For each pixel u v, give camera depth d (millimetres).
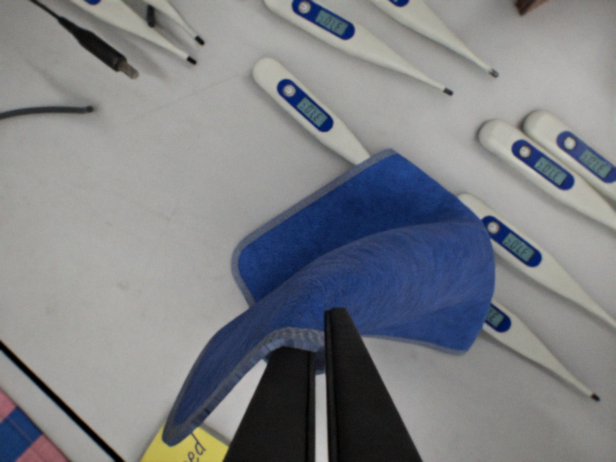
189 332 288
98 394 291
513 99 279
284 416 76
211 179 288
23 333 293
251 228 286
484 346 280
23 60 294
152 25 274
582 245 277
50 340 292
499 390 279
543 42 278
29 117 293
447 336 269
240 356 102
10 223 294
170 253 289
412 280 154
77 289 292
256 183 286
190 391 123
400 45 282
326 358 91
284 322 96
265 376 84
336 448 71
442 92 281
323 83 285
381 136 283
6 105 294
